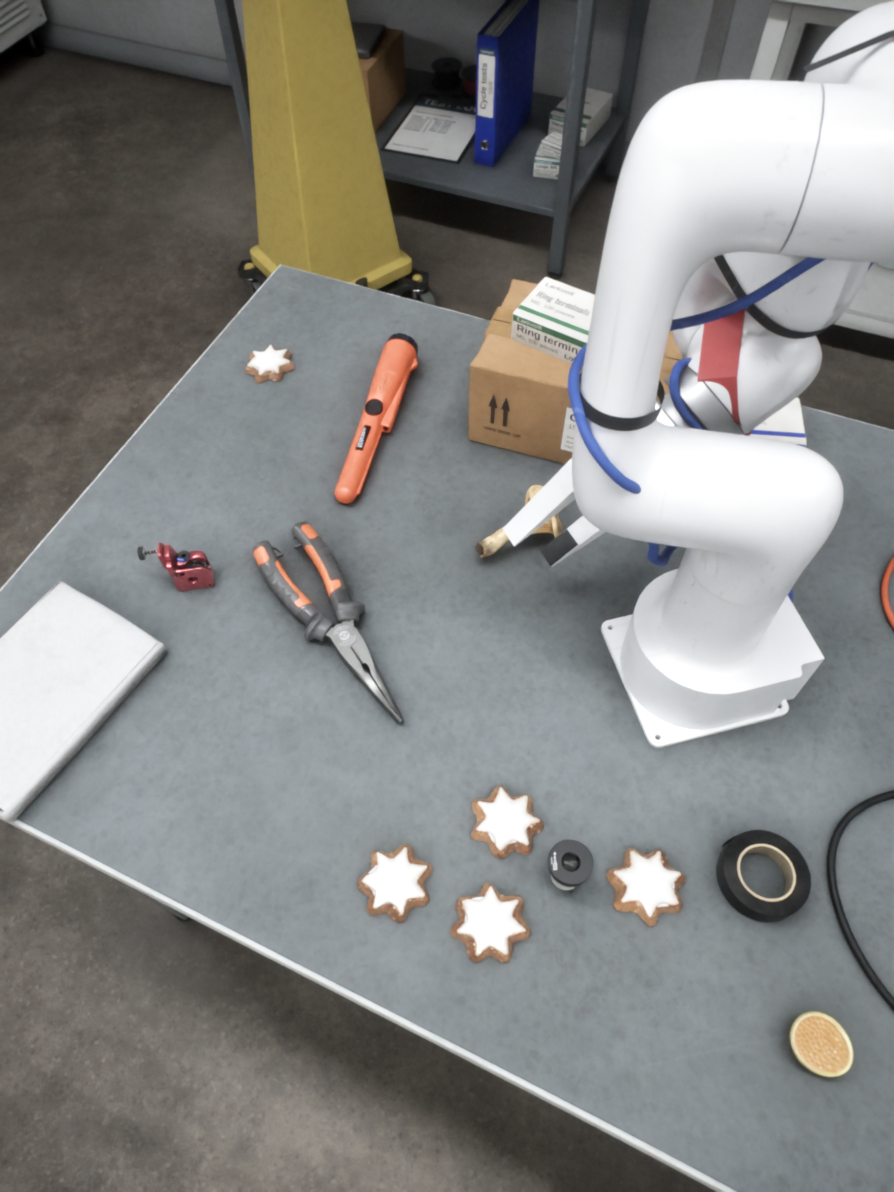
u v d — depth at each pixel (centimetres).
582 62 183.3
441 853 68.4
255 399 97.9
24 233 250.4
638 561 83.5
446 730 74.3
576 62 183.8
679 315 67.9
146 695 77.2
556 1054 60.2
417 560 84.5
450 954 64.1
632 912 65.3
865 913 64.7
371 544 85.8
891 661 76.5
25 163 271.5
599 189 252.7
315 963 64.1
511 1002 62.1
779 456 53.3
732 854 65.6
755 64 165.4
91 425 205.4
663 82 234.9
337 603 79.3
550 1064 59.8
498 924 64.2
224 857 68.8
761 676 67.8
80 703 74.7
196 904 66.8
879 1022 60.6
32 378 215.4
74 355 219.7
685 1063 59.6
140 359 217.9
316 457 92.6
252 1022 131.8
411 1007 62.2
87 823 70.7
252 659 78.9
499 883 66.9
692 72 229.9
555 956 63.8
